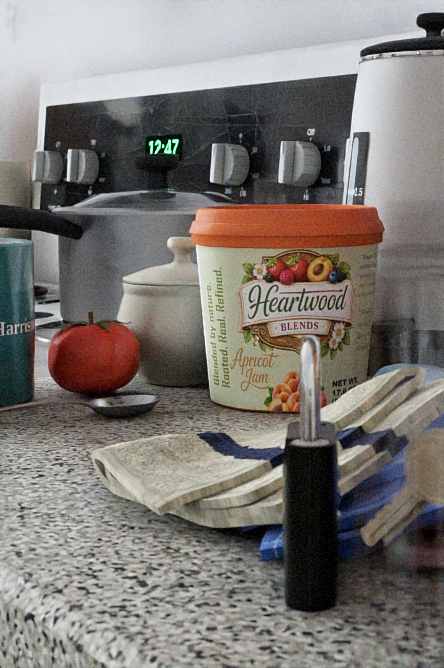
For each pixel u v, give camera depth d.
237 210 0.721
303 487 0.399
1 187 1.691
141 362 0.824
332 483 0.402
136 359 0.791
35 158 1.606
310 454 0.398
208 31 1.451
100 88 1.534
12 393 0.746
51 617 0.413
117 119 1.496
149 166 1.118
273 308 0.720
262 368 0.729
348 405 0.538
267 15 1.355
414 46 0.836
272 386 0.730
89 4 1.682
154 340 0.808
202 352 0.810
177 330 0.804
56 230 1.060
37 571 0.448
